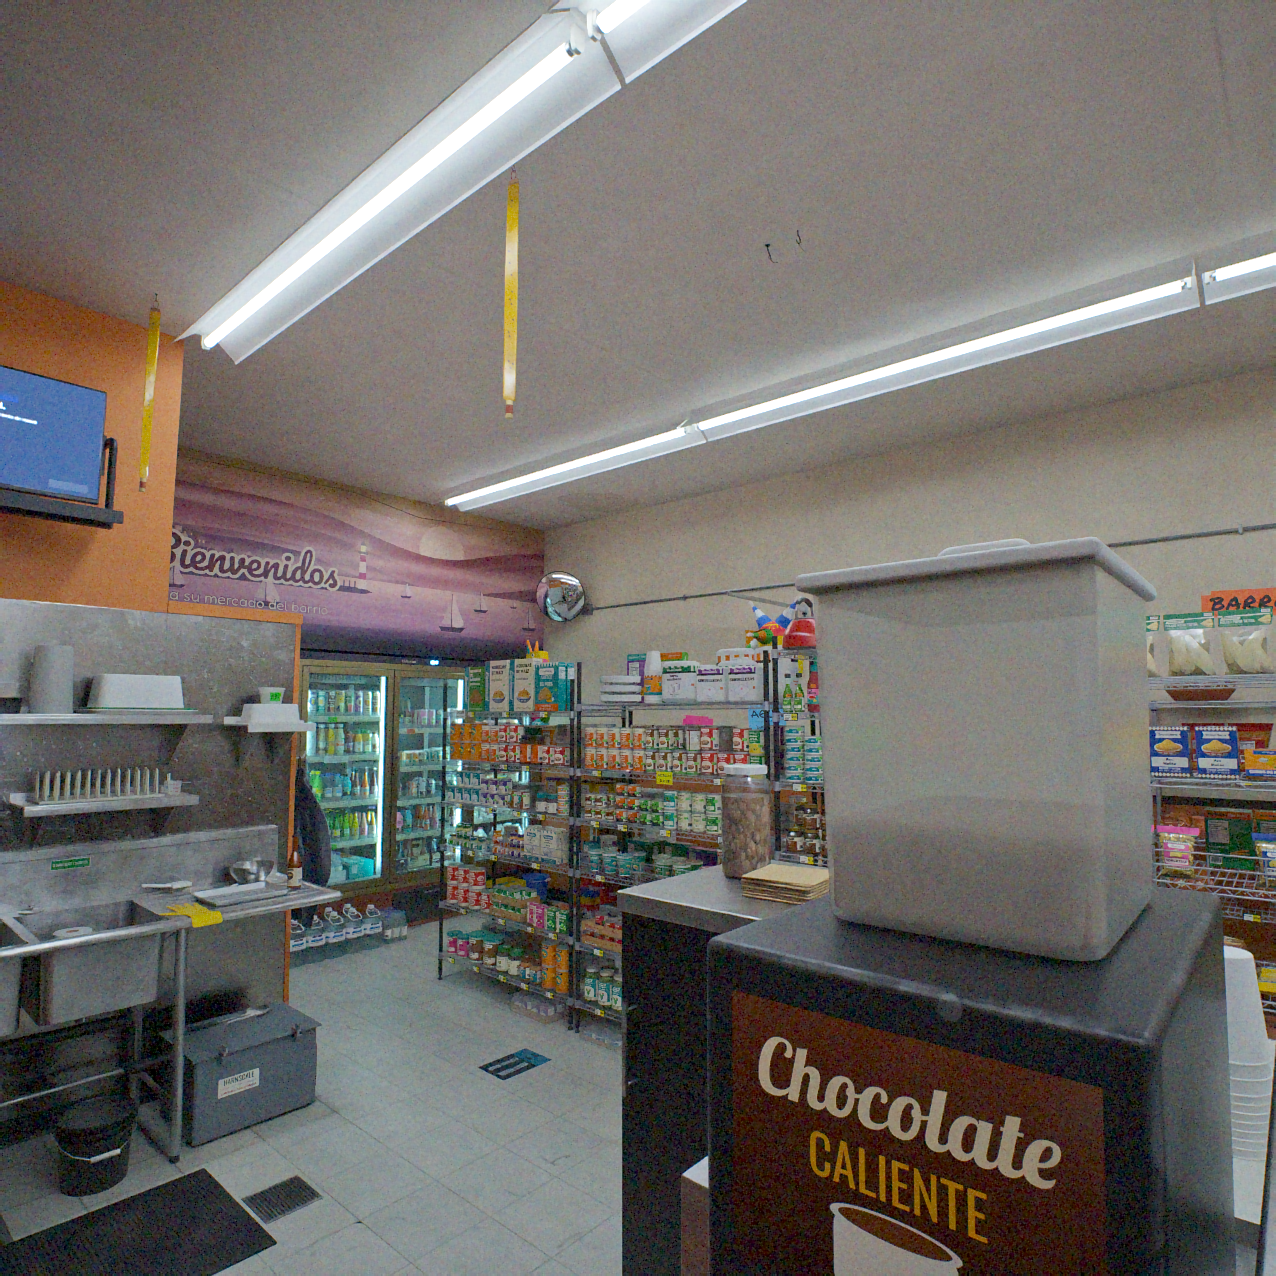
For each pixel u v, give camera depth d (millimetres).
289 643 3899
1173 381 4051
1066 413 4498
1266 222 2706
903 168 2471
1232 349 3679
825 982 476
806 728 5476
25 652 3071
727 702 3613
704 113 2245
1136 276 3027
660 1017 1681
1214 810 2603
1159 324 3452
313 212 2688
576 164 2460
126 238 2815
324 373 3984
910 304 3311
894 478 5173
